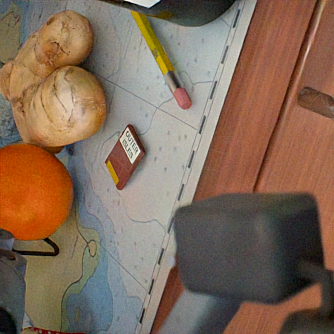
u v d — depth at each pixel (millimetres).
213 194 240
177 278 248
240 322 290
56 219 336
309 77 254
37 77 353
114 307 325
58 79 323
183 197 292
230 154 238
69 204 343
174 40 313
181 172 296
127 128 322
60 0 420
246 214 96
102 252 339
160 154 310
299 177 281
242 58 235
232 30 281
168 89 312
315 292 332
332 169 299
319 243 103
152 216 309
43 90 326
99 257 341
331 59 267
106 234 338
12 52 473
